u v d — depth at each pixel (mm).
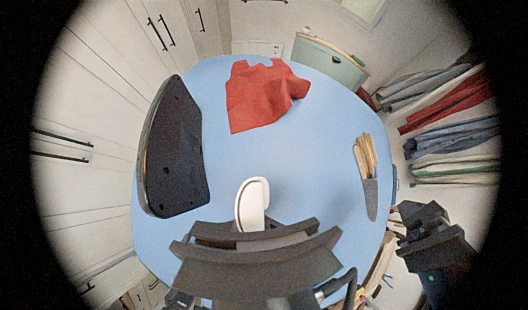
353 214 182
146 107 217
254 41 602
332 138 244
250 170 206
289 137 232
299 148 227
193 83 277
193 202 111
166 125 84
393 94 236
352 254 121
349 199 197
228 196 187
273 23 394
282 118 245
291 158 219
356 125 276
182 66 337
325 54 470
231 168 204
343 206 191
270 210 186
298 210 188
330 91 310
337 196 200
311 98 278
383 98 344
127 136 134
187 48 267
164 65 202
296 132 237
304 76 318
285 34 511
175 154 102
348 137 253
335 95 307
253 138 225
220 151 212
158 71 188
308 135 238
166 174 73
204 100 249
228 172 201
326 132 247
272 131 233
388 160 260
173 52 195
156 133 63
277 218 181
